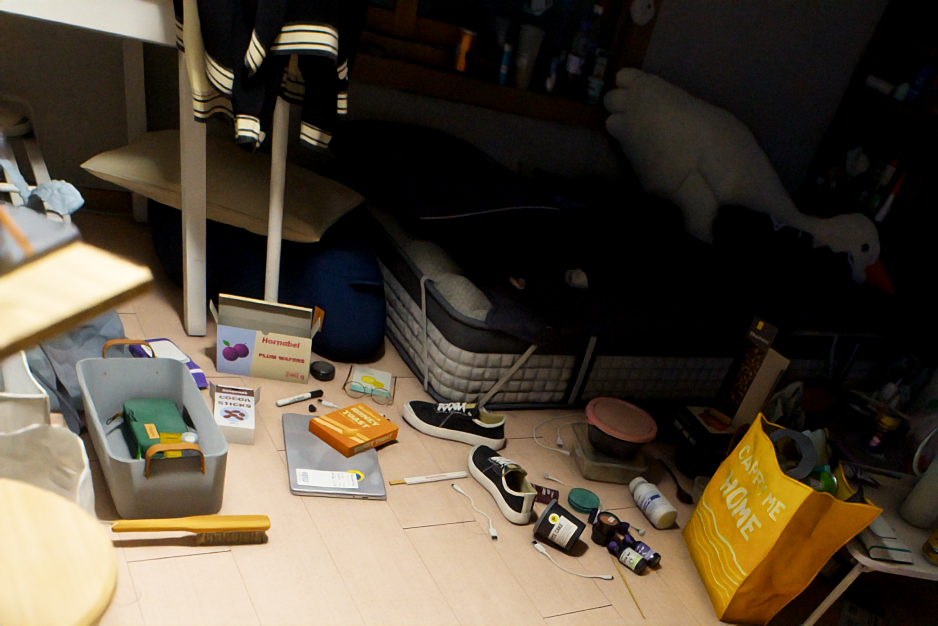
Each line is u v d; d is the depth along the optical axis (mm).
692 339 2339
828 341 2669
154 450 1383
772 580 1714
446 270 2135
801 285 2812
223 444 1502
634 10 2636
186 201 1792
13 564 773
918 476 1776
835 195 3512
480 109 2712
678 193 2889
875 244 3006
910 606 2056
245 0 1381
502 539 1775
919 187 3174
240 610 1411
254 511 1610
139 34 1556
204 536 1519
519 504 1790
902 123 3452
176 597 1391
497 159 2866
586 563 1798
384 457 1876
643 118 2795
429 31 2585
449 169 2218
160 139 2010
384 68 2472
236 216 1957
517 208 2294
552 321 2069
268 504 1638
